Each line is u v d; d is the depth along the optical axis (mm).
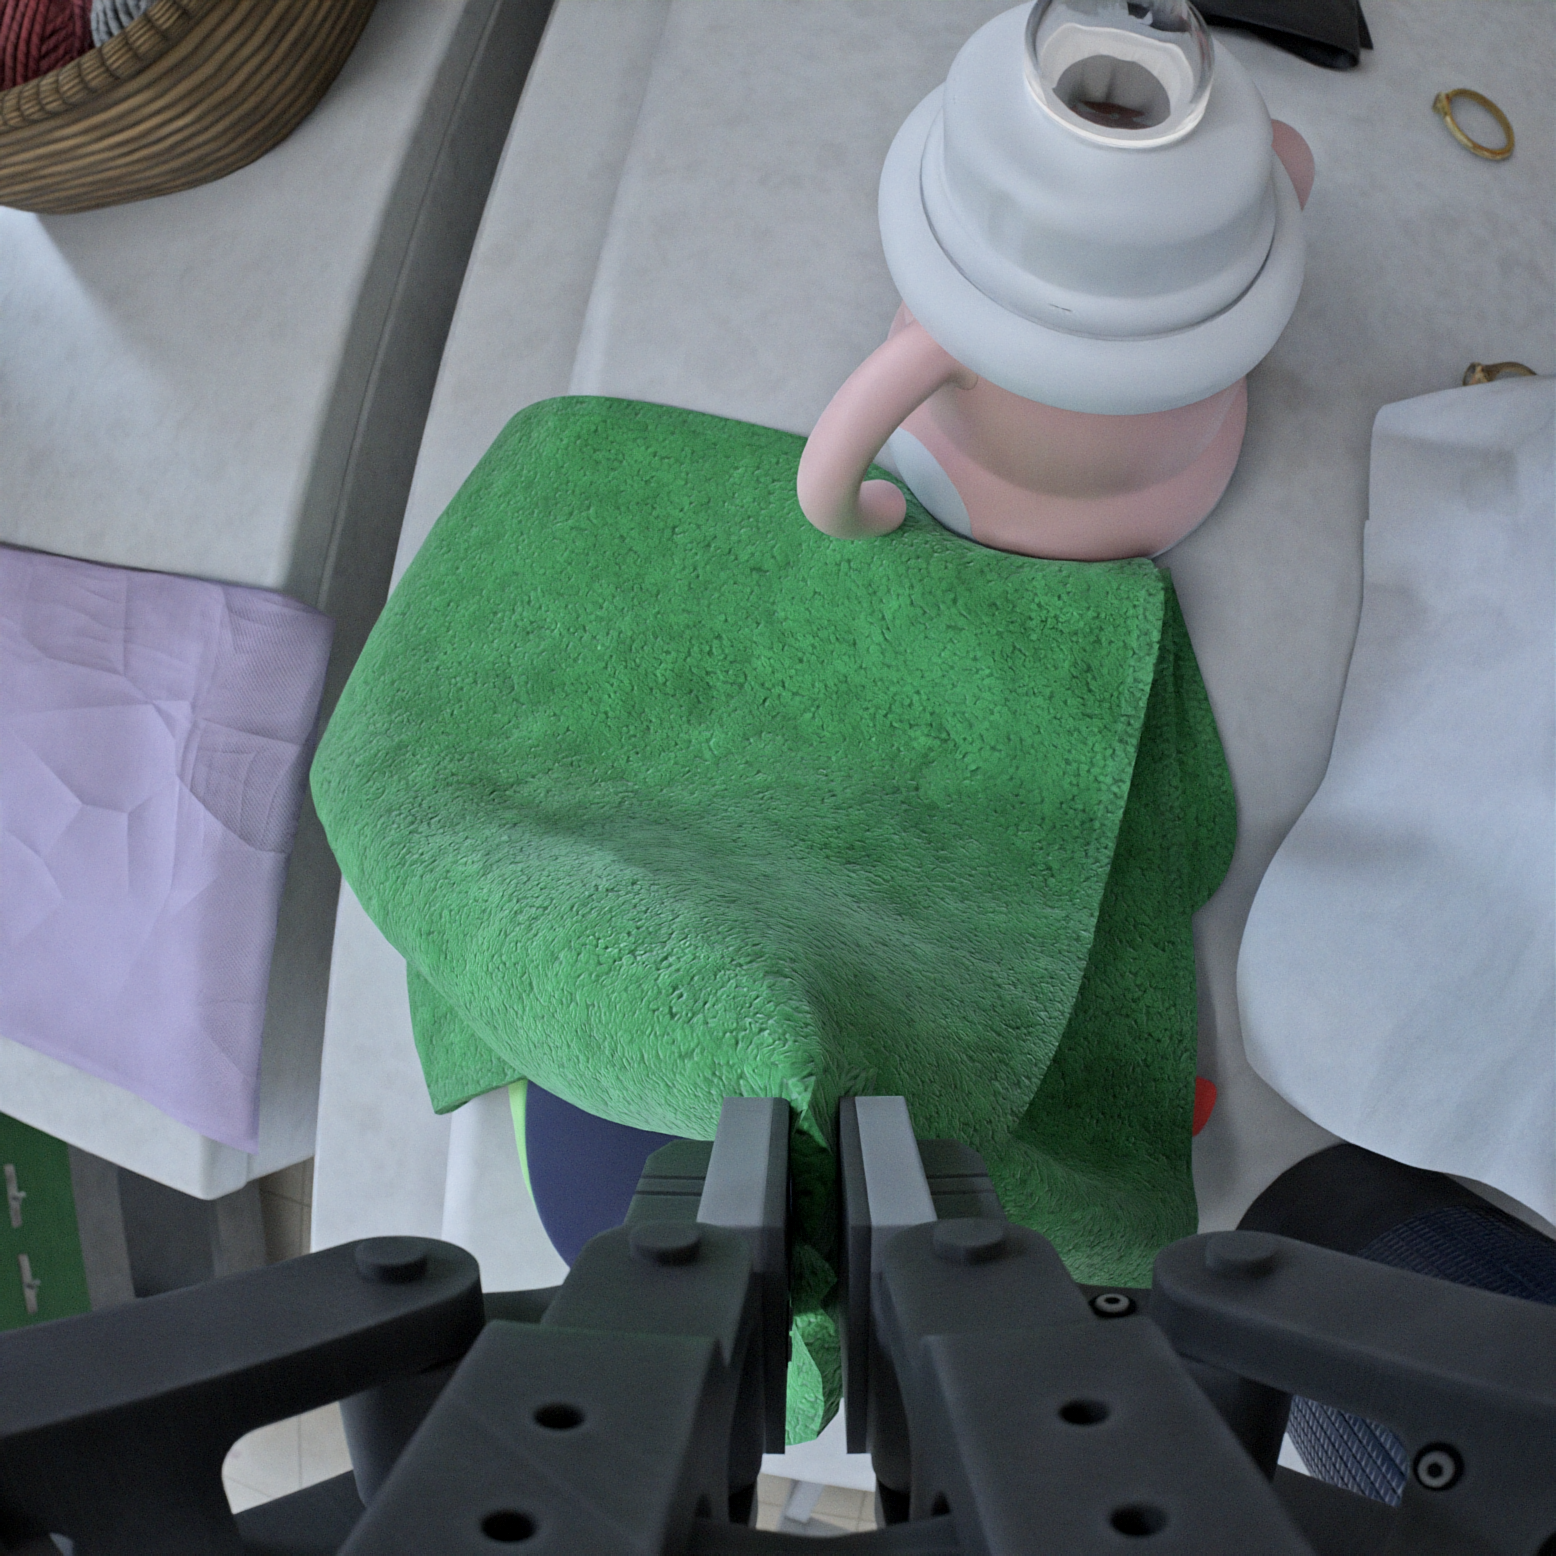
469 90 306
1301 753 209
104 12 232
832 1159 110
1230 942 208
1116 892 202
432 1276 71
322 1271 70
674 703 216
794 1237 111
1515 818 160
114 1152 266
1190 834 208
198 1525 51
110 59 200
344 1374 61
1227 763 211
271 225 284
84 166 252
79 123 224
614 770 210
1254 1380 65
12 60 238
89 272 294
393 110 282
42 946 271
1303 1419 138
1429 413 194
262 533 273
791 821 195
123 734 272
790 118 235
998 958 171
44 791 275
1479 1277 121
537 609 226
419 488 267
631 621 222
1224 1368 64
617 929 149
